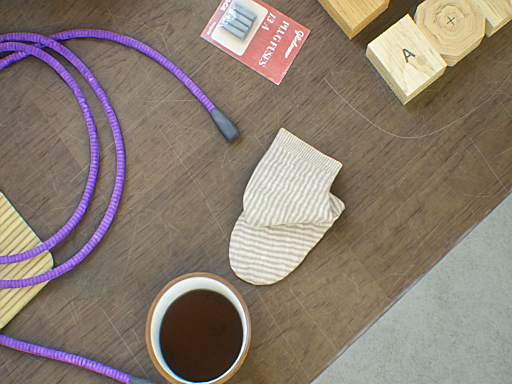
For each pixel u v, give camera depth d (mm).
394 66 759
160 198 748
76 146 761
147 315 721
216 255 735
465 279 1641
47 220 743
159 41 788
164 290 677
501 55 783
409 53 762
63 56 784
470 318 1621
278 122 766
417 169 754
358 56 783
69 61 783
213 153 759
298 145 753
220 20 792
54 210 746
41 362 711
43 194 749
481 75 778
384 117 767
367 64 781
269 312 721
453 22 770
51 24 793
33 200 748
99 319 720
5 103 772
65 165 756
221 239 738
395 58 761
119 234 740
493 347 1606
